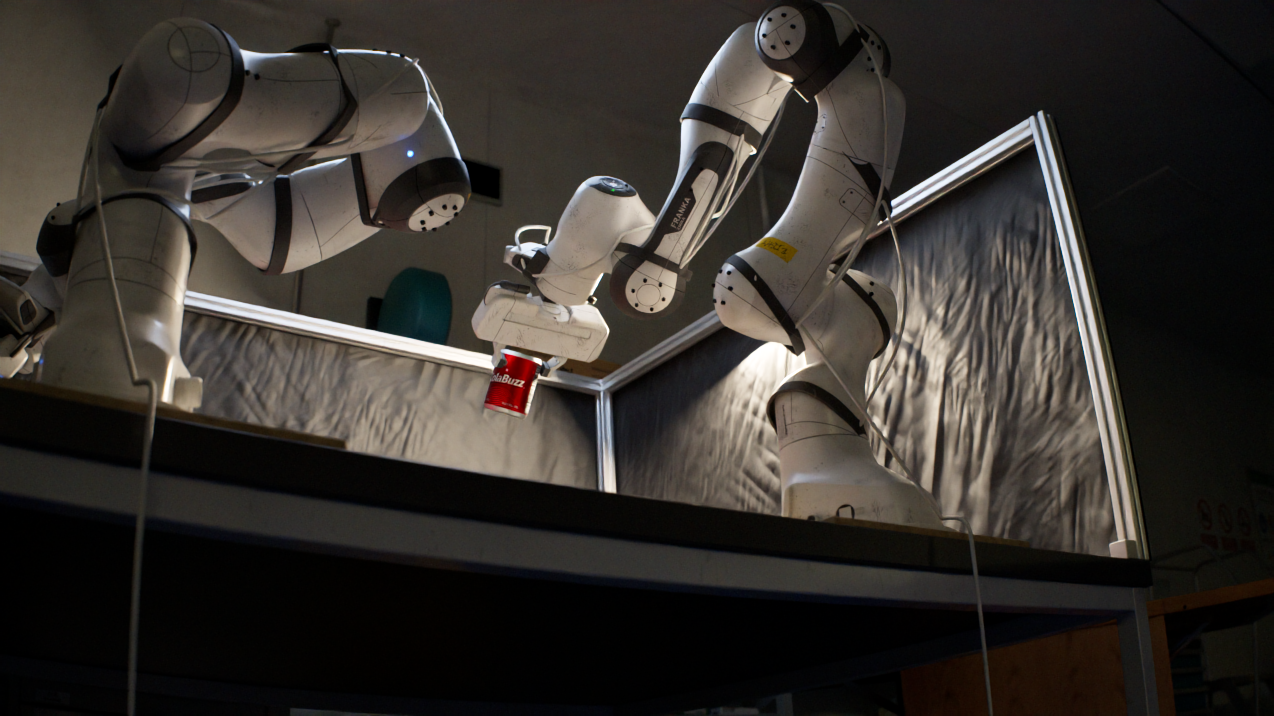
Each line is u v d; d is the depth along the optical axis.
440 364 2.357
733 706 3.276
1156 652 2.074
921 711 2.162
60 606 1.143
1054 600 1.217
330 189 1.194
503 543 0.822
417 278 2.978
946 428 1.723
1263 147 4.337
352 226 1.217
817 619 1.337
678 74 3.862
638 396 2.484
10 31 2.761
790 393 1.296
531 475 2.399
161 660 1.553
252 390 2.074
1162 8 3.495
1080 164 4.493
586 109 4.009
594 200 1.469
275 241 1.170
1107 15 3.550
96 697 1.817
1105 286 5.643
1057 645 2.137
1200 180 4.614
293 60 0.988
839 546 1.018
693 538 0.919
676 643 1.452
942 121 4.188
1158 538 5.470
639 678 1.814
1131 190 4.674
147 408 0.690
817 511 1.215
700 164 1.392
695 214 1.413
